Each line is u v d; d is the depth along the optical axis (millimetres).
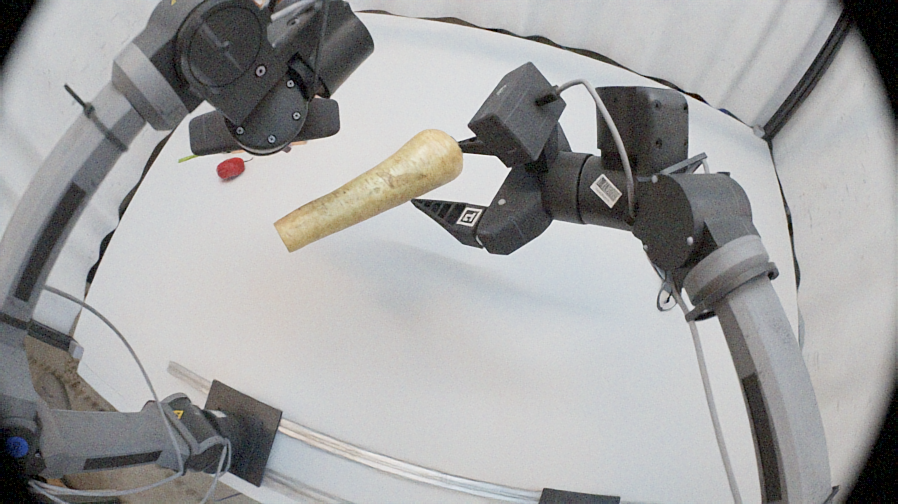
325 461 479
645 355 551
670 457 479
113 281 574
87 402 1092
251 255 606
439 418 512
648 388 528
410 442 497
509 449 495
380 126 724
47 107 360
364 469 478
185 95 149
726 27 609
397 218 640
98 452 186
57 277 473
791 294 595
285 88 213
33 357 1120
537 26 852
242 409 479
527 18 819
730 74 703
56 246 115
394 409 516
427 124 728
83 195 121
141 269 587
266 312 567
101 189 577
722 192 170
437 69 800
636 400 521
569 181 275
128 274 582
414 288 591
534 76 252
